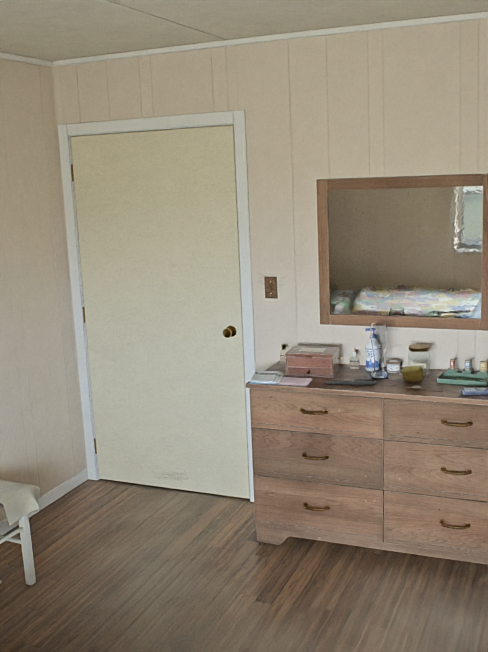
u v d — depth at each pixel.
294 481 3.650
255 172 3.906
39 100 4.154
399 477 3.442
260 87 3.807
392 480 3.457
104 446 4.623
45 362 4.297
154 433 4.464
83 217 4.359
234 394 4.210
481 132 3.452
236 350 4.151
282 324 4.015
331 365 3.654
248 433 4.208
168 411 4.397
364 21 3.475
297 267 3.921
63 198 4.380
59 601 3.343
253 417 3.667
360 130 3.660
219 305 4.137
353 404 3.458
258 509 3.757
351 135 3.681
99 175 4.264
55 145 4.301
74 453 4.584
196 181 4.045
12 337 4.032
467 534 3.371
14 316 4.040
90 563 3.669
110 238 4.317
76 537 3.944
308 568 3.538
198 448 4.368
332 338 3.924
